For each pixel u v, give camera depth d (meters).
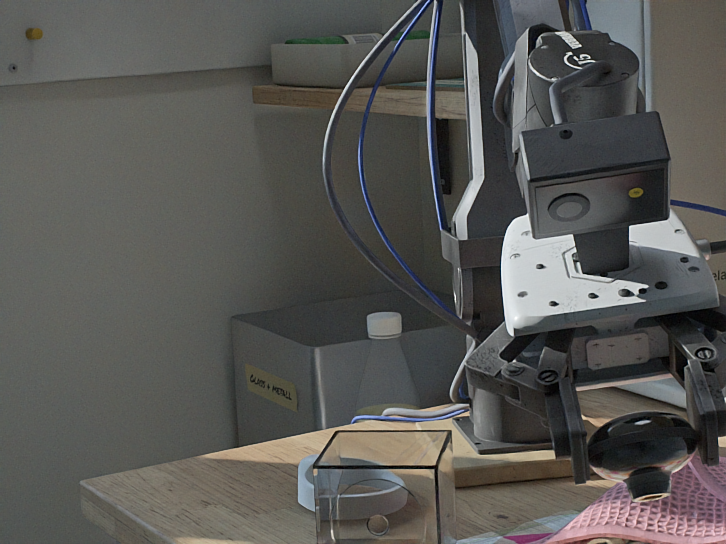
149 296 1.738
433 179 1.206
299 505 1.127
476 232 1.173
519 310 0.755
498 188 1.173
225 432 1.807
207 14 1.717
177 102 1.726
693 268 0.763
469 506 1.106
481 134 1.172
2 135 1.631
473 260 1.163
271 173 1.795
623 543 0.933
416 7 1.180
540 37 0.858
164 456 1.771
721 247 0.814
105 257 1.706
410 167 1.889
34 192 1.656
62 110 1.660
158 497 1.162
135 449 1.752
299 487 1.111
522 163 0.747
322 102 1.618
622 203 0.742
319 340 1.817
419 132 1.887
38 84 1.644
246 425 1.751
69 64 1.646
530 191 0.731
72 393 1.706
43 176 1.659
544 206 0.739
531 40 0.887
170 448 1.774
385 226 1.881
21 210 1.651
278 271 1.815
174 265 1.748
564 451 0.709
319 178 1.827
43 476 1.701
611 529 0.928
